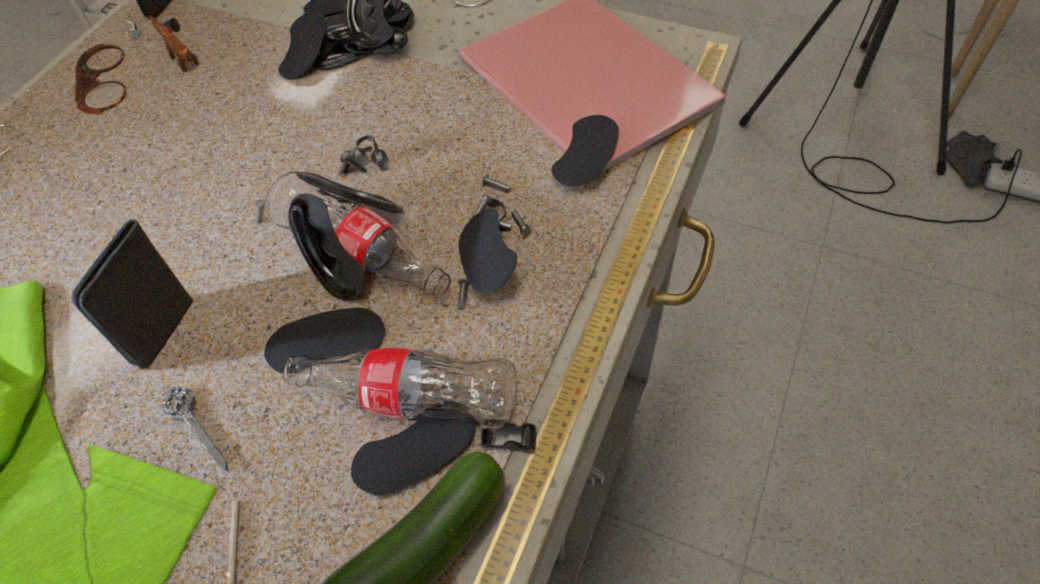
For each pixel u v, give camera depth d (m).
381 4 0.819
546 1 0.855
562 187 0.687
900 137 1.951
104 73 0.809
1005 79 2.061
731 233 1.792
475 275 0.617
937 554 1.353
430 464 0.532
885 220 1.796
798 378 1.566
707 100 0.732
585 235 0.654
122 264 0.540
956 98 1.928
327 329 0.603
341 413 0.566
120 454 0.551
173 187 0.707
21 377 0.584
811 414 1.519
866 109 2.015
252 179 0.709
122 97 0.781
